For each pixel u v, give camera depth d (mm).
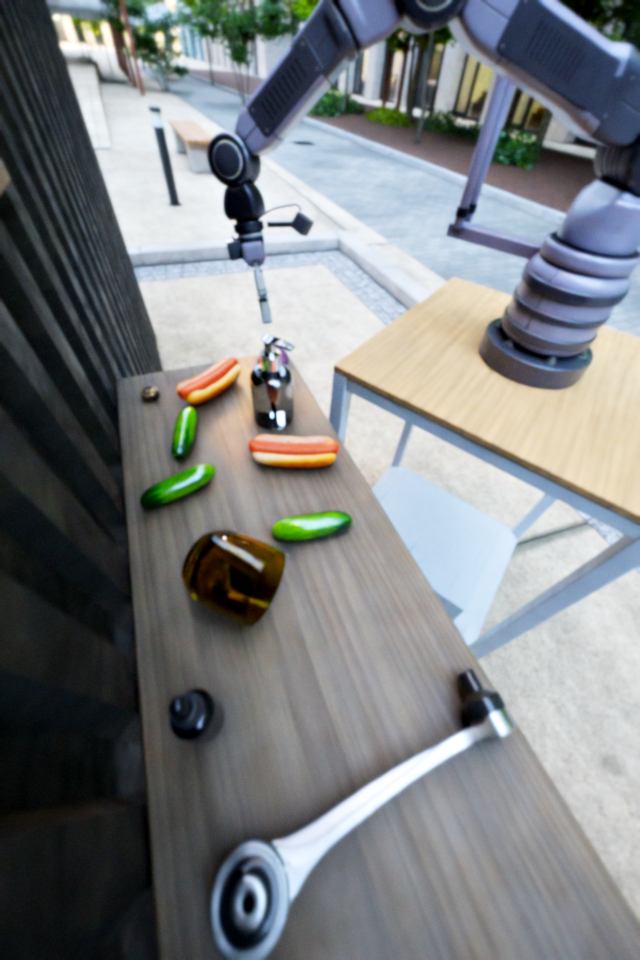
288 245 3520
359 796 276
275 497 482
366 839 275
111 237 1297
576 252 540
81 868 190
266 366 496
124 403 587
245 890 232
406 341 750
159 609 377
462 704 338
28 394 296
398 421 2007
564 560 1492
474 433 572
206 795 285
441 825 283
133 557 413
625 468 542
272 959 236
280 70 408
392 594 405
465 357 723
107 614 362
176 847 266
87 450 386
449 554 1201
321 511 472
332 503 482
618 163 480
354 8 370
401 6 368
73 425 366
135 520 445
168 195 4343
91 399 457
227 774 295
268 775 296
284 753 306
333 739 314
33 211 456
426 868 267
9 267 320
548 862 274
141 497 444
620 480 524
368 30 383
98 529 353
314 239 3585
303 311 2802
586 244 533
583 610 1355
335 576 414
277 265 3371
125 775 308
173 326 2521
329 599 396
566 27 382
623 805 993
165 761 297
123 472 493
